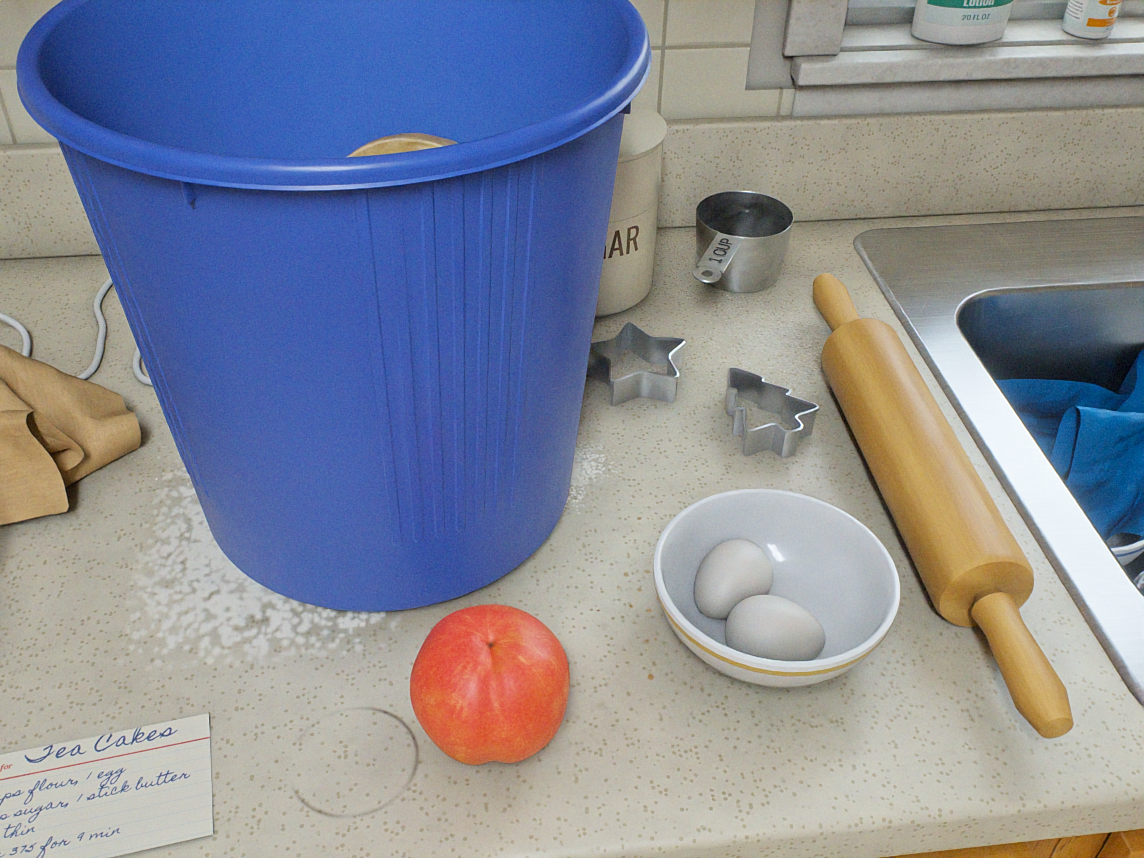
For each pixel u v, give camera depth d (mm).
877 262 1011
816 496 778
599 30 635
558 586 710
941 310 953
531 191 517
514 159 485
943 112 1024
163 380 601
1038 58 989
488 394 585
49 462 728
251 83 710
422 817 585
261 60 707
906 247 1032
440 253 510
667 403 855
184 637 674
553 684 576
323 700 640
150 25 648
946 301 963
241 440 591
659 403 855
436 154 469
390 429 574
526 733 572
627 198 878
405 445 584
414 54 726
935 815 592
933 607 702
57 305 943
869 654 672
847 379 810
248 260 501
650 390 855
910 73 982
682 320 942
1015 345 1016
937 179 1060
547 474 677
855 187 1054
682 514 690
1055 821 607
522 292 554
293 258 497
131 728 624
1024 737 629
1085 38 1012
